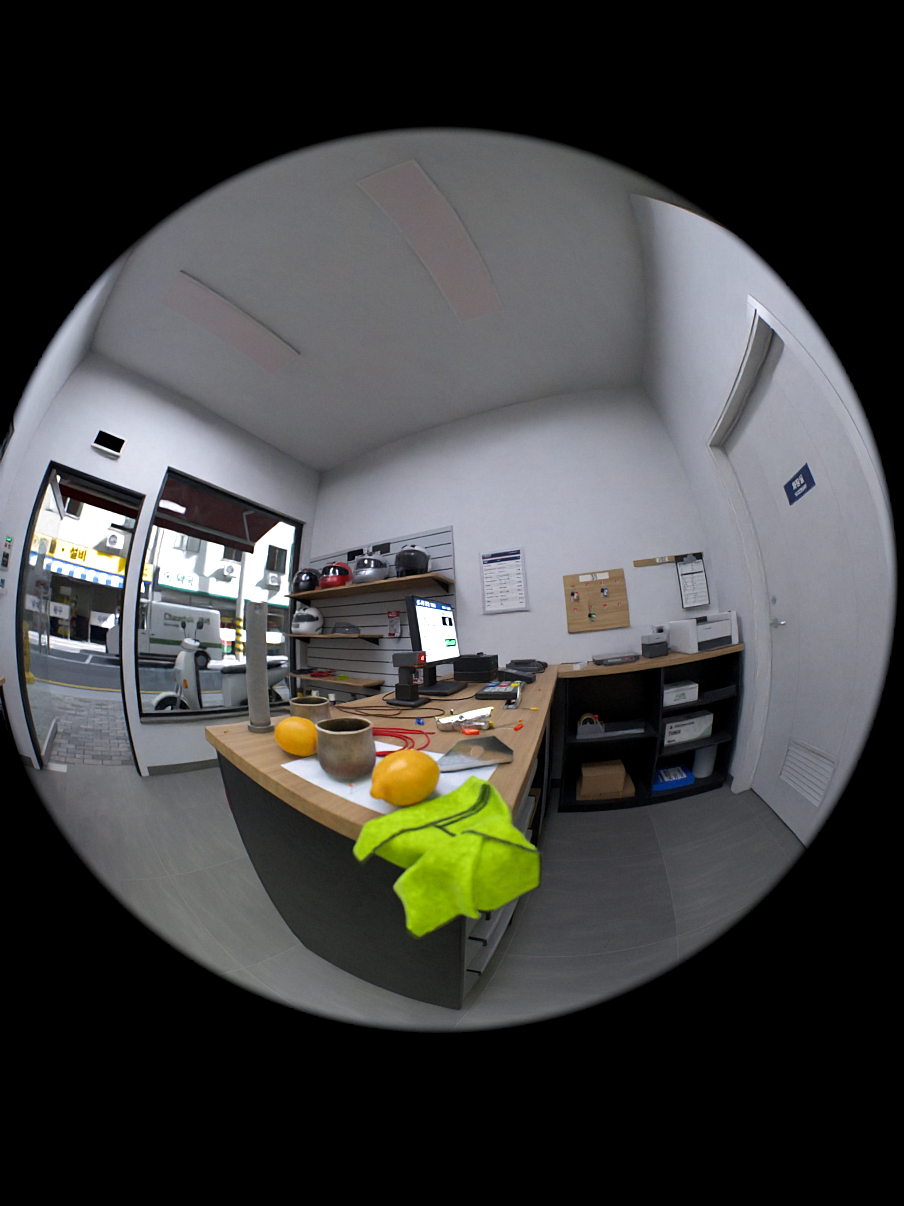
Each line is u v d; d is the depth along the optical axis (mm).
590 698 1535
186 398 1428
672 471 1500
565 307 1117
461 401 2142
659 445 1559
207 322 842
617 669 1218
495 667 1337
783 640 613
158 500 1395
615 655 1391
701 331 558
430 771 284
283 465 2576
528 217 484
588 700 1538
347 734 334
